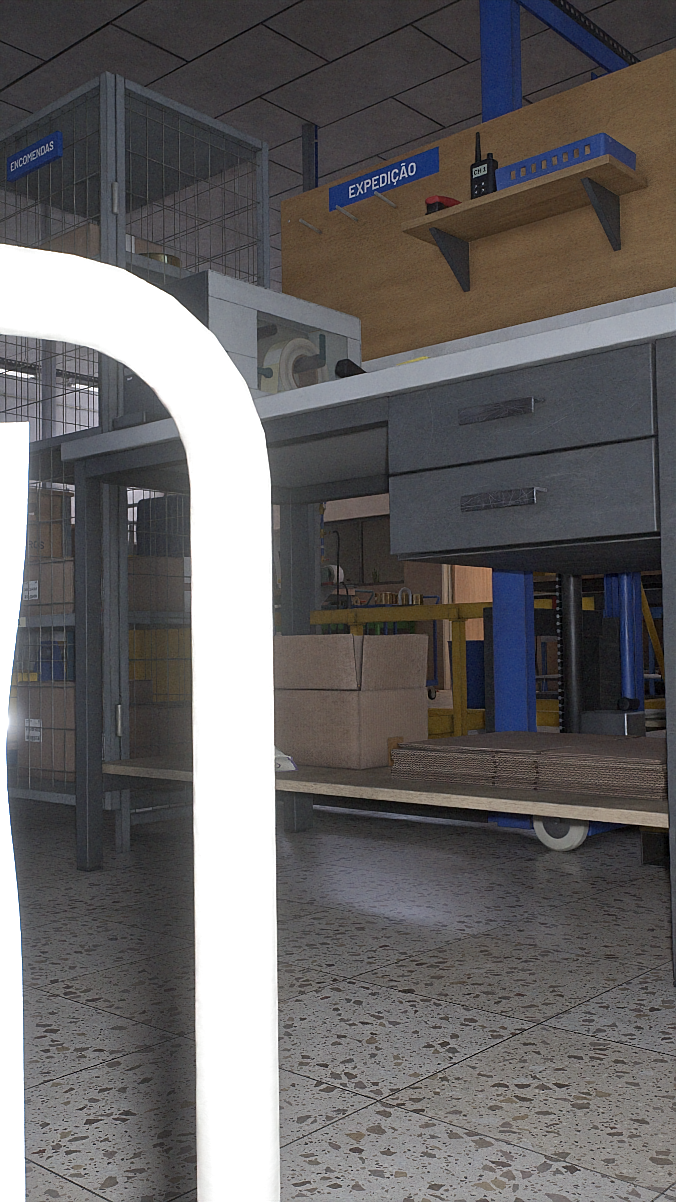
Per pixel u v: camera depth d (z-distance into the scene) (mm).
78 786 2364
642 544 1614
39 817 3146
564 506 1603
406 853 2496
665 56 2230
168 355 259
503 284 2472
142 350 258
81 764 2358
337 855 2485
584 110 2348
